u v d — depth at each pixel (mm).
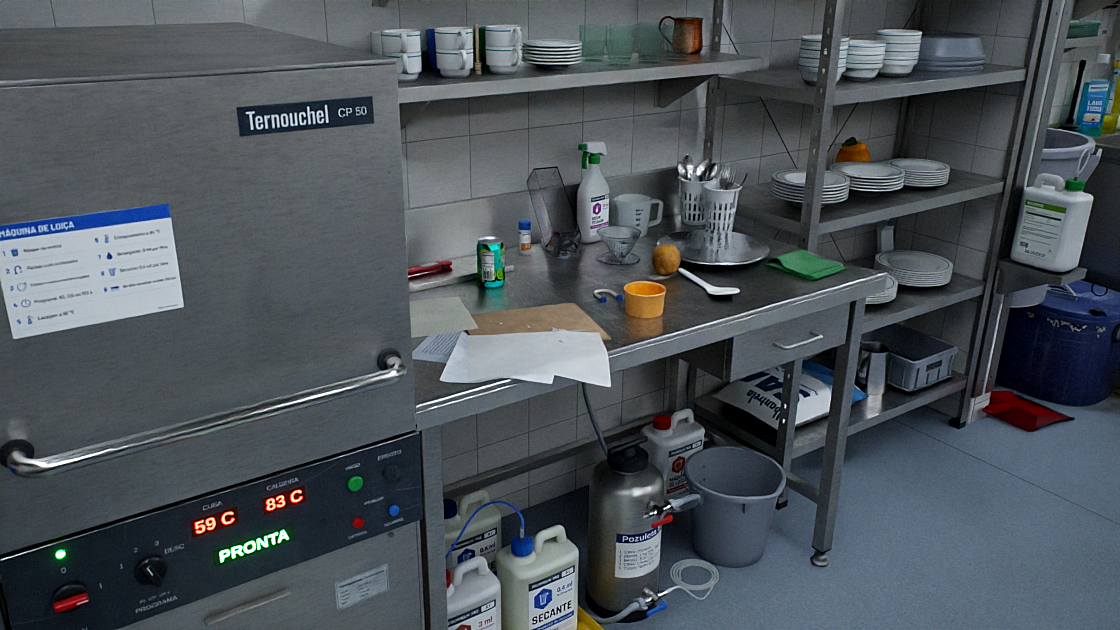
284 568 1556
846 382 2441
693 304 2156
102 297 1256
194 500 1427
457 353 1873
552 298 2184
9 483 1264
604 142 2646
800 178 2836
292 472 1508
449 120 2344
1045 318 3558
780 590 2559
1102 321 3454
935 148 3342
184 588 1462
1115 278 3764
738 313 2073
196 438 1394
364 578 1673
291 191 1360
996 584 2596
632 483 2314
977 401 3447
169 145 1246
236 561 1500
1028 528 2846
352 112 1374
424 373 1798
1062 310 3496
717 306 2145
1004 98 3101
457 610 2097
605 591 2415
